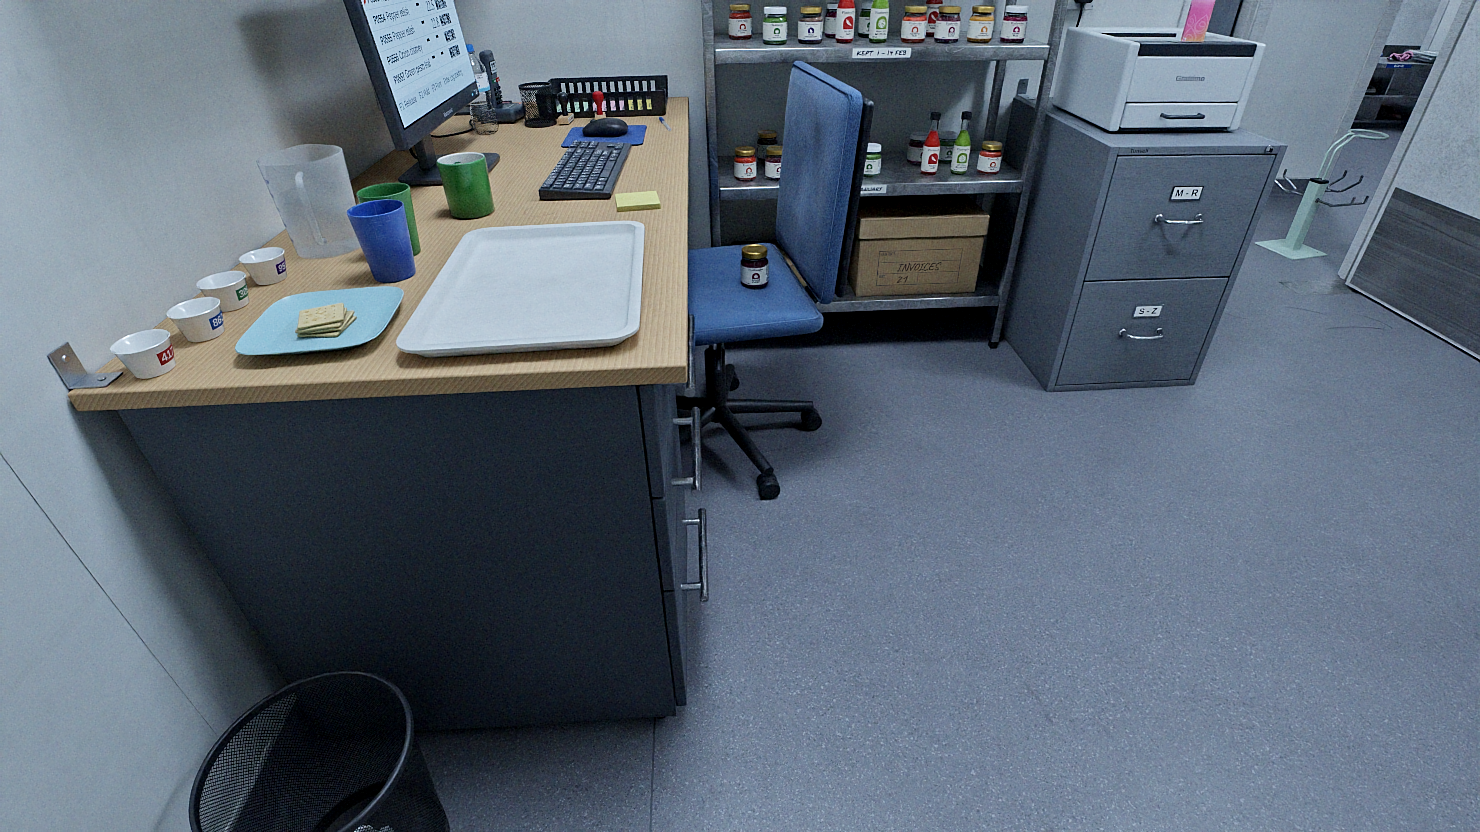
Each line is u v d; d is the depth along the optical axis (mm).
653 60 2081
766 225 2397
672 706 1173
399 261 976
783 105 2181
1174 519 1616
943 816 1074
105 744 781
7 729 667
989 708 1226
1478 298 2188
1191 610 1396
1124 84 1704
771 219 2386
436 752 1166
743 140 2233
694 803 1096
